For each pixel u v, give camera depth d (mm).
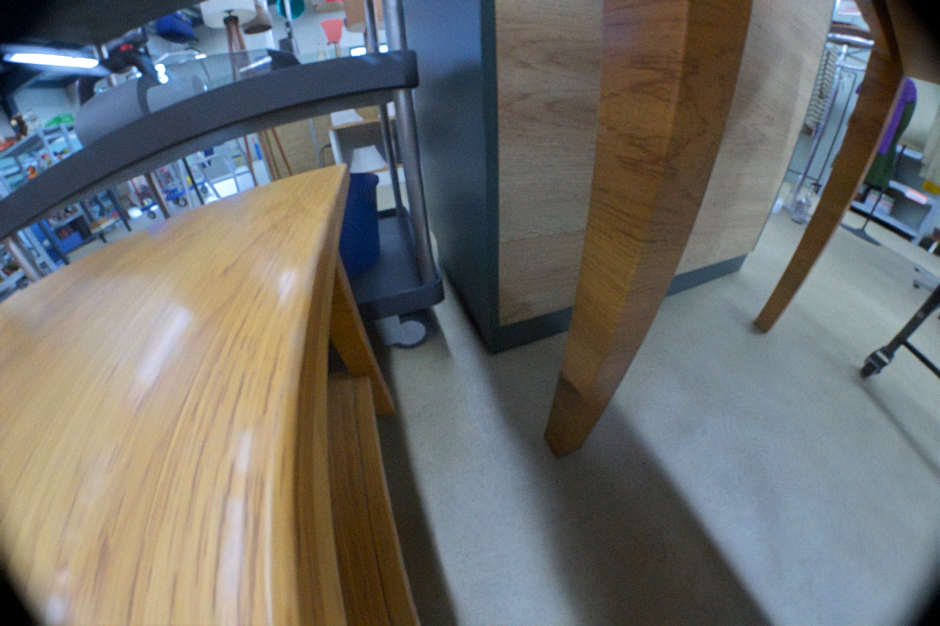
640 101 119
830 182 323
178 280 93
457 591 261
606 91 136
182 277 94
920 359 272
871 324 527
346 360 351
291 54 264
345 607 171
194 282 89
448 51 310
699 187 143
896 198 1455
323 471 52
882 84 171
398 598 181
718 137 123
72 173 152
